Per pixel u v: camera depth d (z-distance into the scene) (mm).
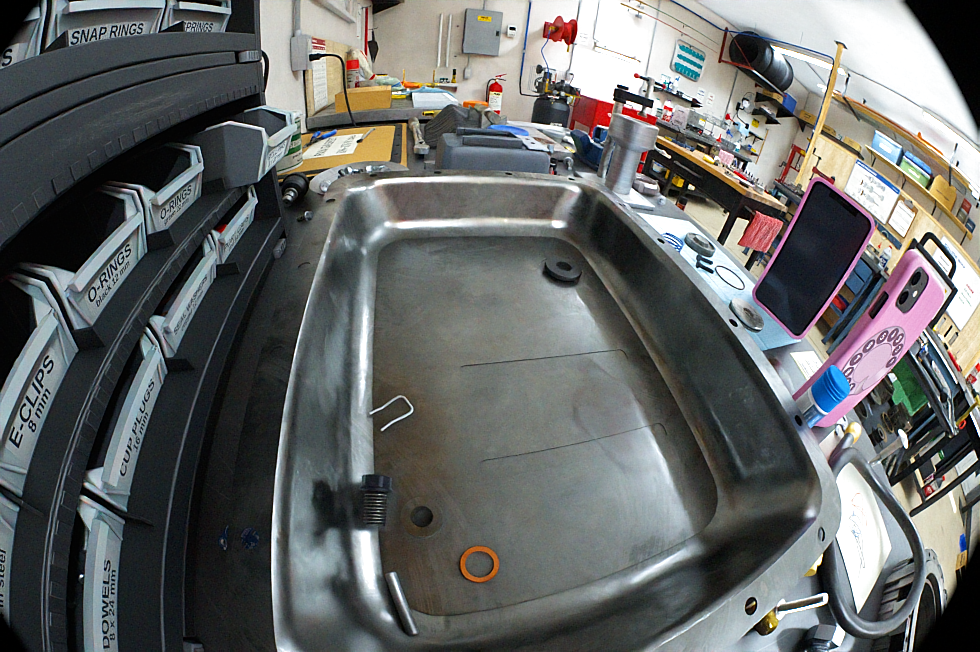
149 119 87
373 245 320
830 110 2185
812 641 62
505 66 2629
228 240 228
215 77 135
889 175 1539
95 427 68
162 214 144
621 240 306
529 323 262
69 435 55
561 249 348
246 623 63
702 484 169
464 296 278
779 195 2149
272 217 310
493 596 127
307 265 298
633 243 289
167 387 153
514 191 343
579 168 605
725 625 66
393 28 2156
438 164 416
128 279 120
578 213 358
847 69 967
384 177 311
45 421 53
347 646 81
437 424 194
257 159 195
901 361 622
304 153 580
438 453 181
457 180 326
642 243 277
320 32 799
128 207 108
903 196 790
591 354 245
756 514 132
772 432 146
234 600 68
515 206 354
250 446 111
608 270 320
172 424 137
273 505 96
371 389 207
